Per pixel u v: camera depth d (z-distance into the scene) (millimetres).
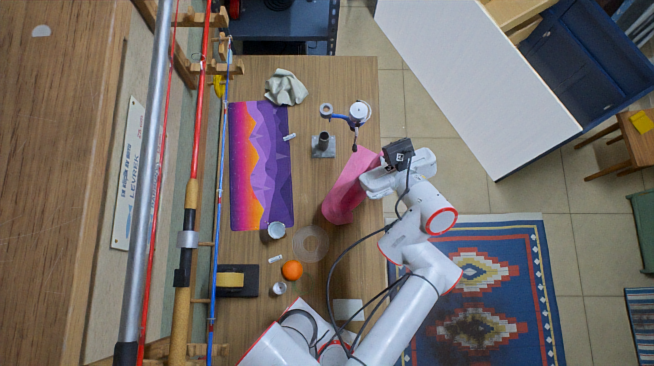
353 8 2639
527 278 2206
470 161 2379
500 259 2231
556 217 2297
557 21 1922
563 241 2262
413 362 2097
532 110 1762
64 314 251
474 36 1847
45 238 263
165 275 959
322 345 1090
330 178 1437
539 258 2233
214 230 1389
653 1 2072
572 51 1962
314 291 1339
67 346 250
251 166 1444
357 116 1154
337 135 1478
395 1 2283
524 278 2206
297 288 1341
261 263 1361
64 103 287
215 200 1416
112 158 705
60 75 293
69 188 271
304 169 1445
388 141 2409
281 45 1945
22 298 254
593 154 2392
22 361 244
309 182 1433
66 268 258
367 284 1345
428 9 2049
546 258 2233
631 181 2351
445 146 2402
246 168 1442
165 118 785
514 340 2125
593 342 2129
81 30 302
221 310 1323
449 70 2164
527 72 1673
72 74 293
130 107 757
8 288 255
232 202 1411
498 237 2261
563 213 2302
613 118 2450
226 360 1285
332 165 1449
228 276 1145
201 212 1264
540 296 2182
